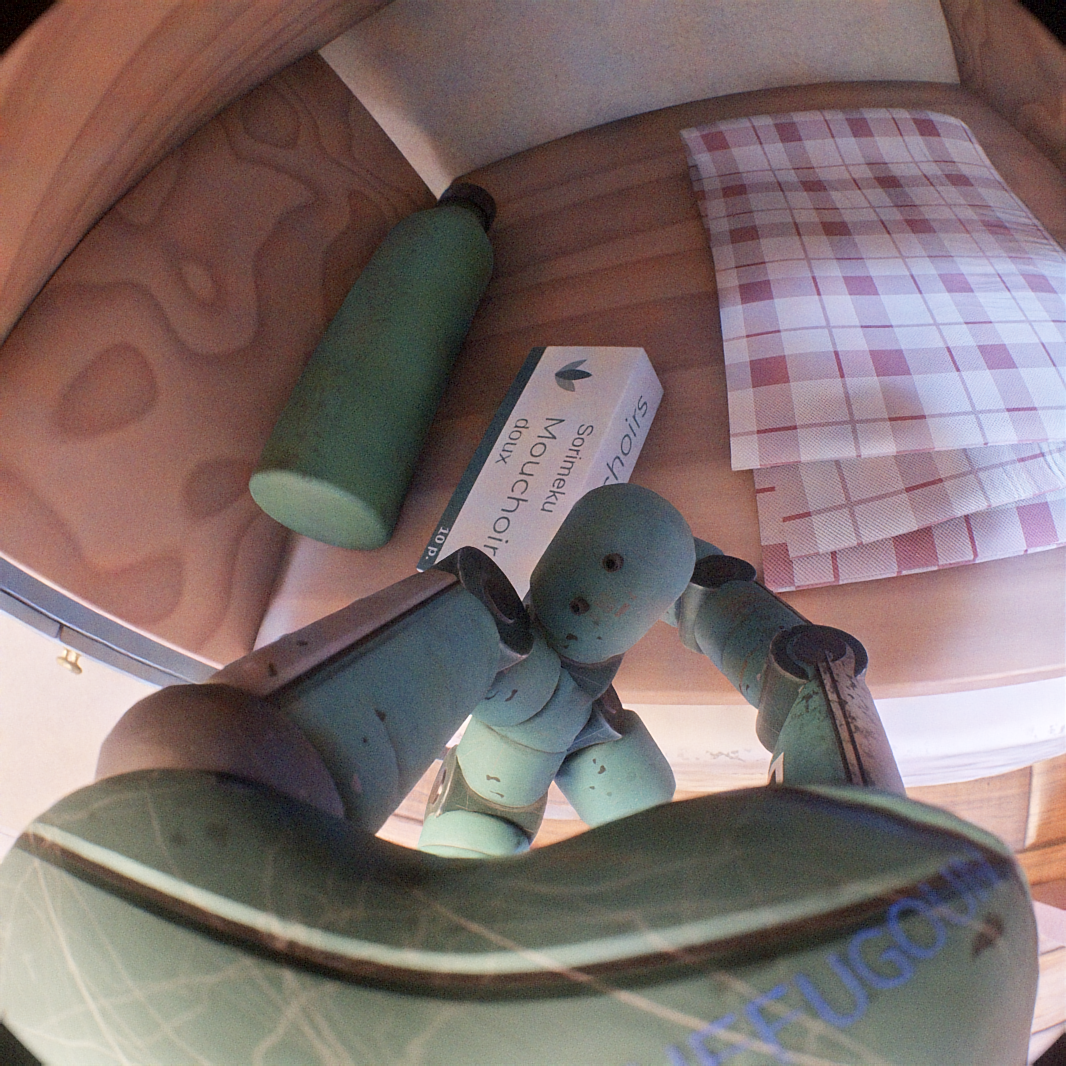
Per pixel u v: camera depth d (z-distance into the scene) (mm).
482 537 203
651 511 80
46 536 180
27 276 114
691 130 272
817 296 204
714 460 206
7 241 65
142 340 227
